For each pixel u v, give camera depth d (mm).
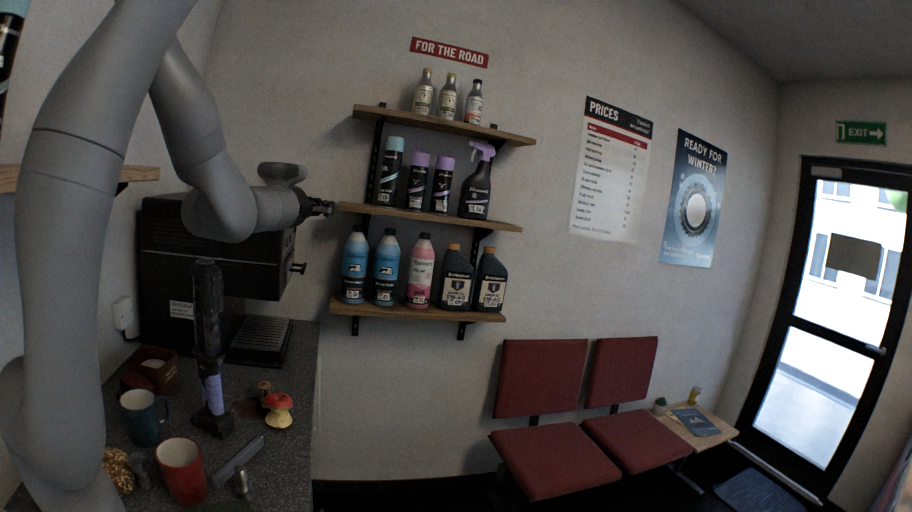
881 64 956
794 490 1437
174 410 616
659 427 1615
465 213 1282
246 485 466
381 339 1417
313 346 1089
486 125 1367
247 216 416
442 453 1612
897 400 932
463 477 1667
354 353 1397
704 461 1916
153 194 850
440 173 1248
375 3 1154
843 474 1136
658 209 1690
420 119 1131
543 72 1386
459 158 1364
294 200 573
